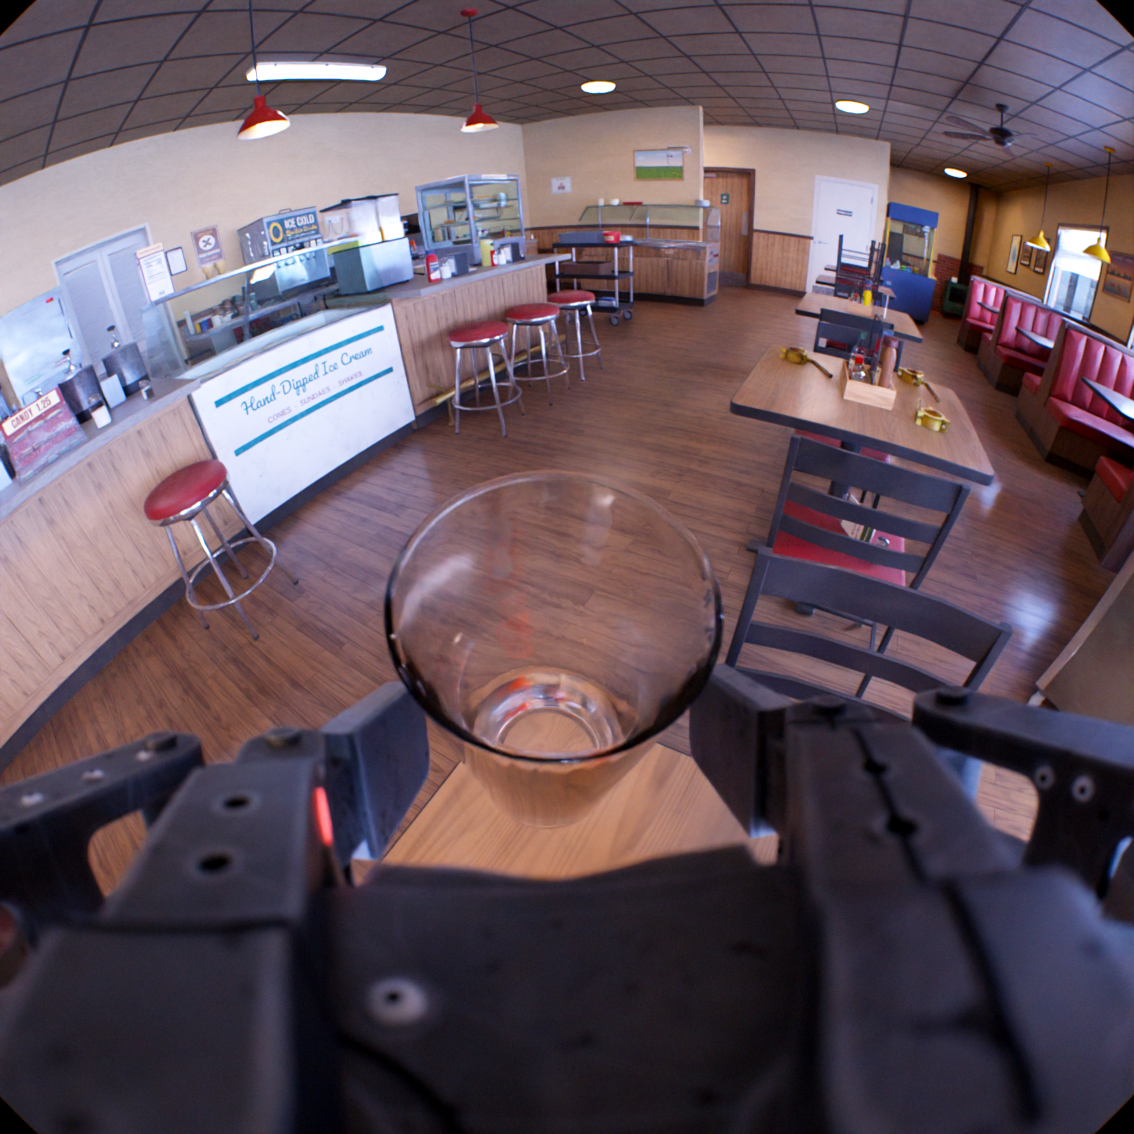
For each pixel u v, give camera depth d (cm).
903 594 54.7
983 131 196.0
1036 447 262.3
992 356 370.1
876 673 62.5
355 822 6.1
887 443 103.2
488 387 349.5
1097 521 169.1
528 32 218.7
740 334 454.6
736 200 625.3
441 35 204.9
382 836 6.7
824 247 596.7
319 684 149.4
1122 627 78.1
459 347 256.0
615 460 250.5
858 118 361.1
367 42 189.9
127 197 212.6
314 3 120.1
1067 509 201.3
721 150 571.9
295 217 314.3
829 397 124.9
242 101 218.2
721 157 580.1
